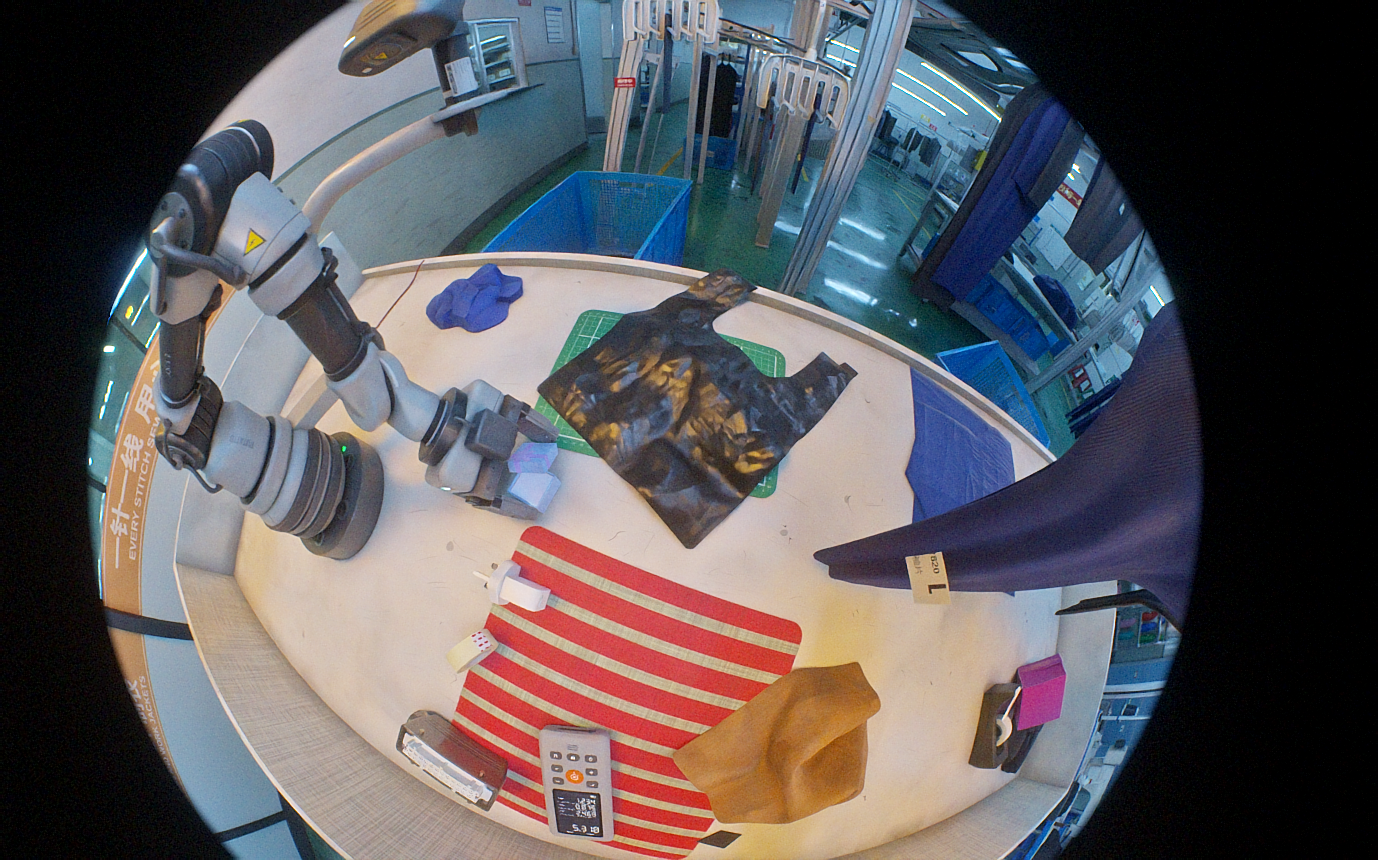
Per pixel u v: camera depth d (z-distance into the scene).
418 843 0.117
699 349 0.374
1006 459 0.361
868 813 0.198
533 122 1.421
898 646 0.282
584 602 0.305
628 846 0.206
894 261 1.697
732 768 0.232
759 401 0.367
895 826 0.176
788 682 0.269
